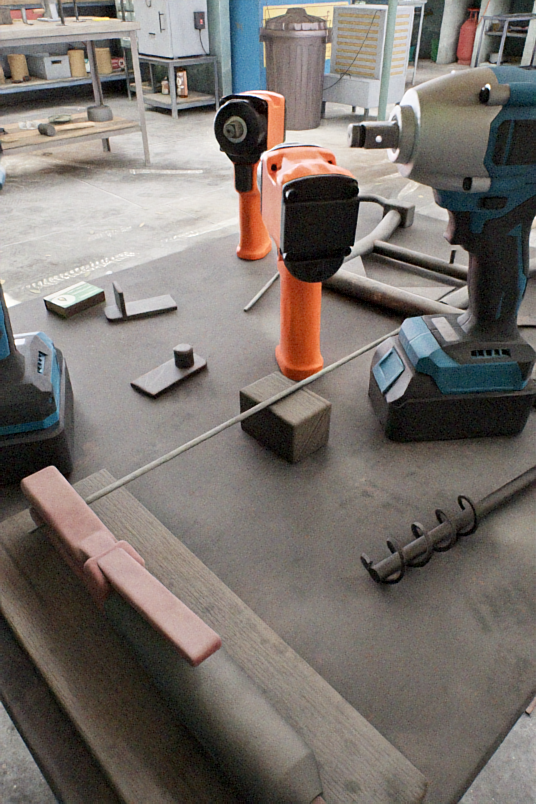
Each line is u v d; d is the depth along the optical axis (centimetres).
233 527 38.9
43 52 559.3
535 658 31.5
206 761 25.8
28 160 394.0
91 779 26.9
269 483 42.2
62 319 61.8
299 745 23.7
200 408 49.4
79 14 566.0
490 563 36.5
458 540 38.0
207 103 513.1
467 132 32.9
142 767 25.6
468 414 44.5
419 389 43.1
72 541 31.1
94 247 272.1
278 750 23.2
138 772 25.5
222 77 509.4
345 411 49.0
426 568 36.2
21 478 41.4
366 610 33.9
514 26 732.3
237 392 51.2
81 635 30.7
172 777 25.3
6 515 39.8
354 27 453.0
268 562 36.6
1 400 38.5
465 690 30.1
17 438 39.7
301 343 50.7
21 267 254.3
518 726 100.6
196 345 57.5
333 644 32.2
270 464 43.8
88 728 26.9
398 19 441.3
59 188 344.3
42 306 64.2
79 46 578.5
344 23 458.2
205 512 40.0
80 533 31.6
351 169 374.4
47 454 40.7
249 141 63.1
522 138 33.1
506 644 32.2
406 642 32.3
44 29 305.1
